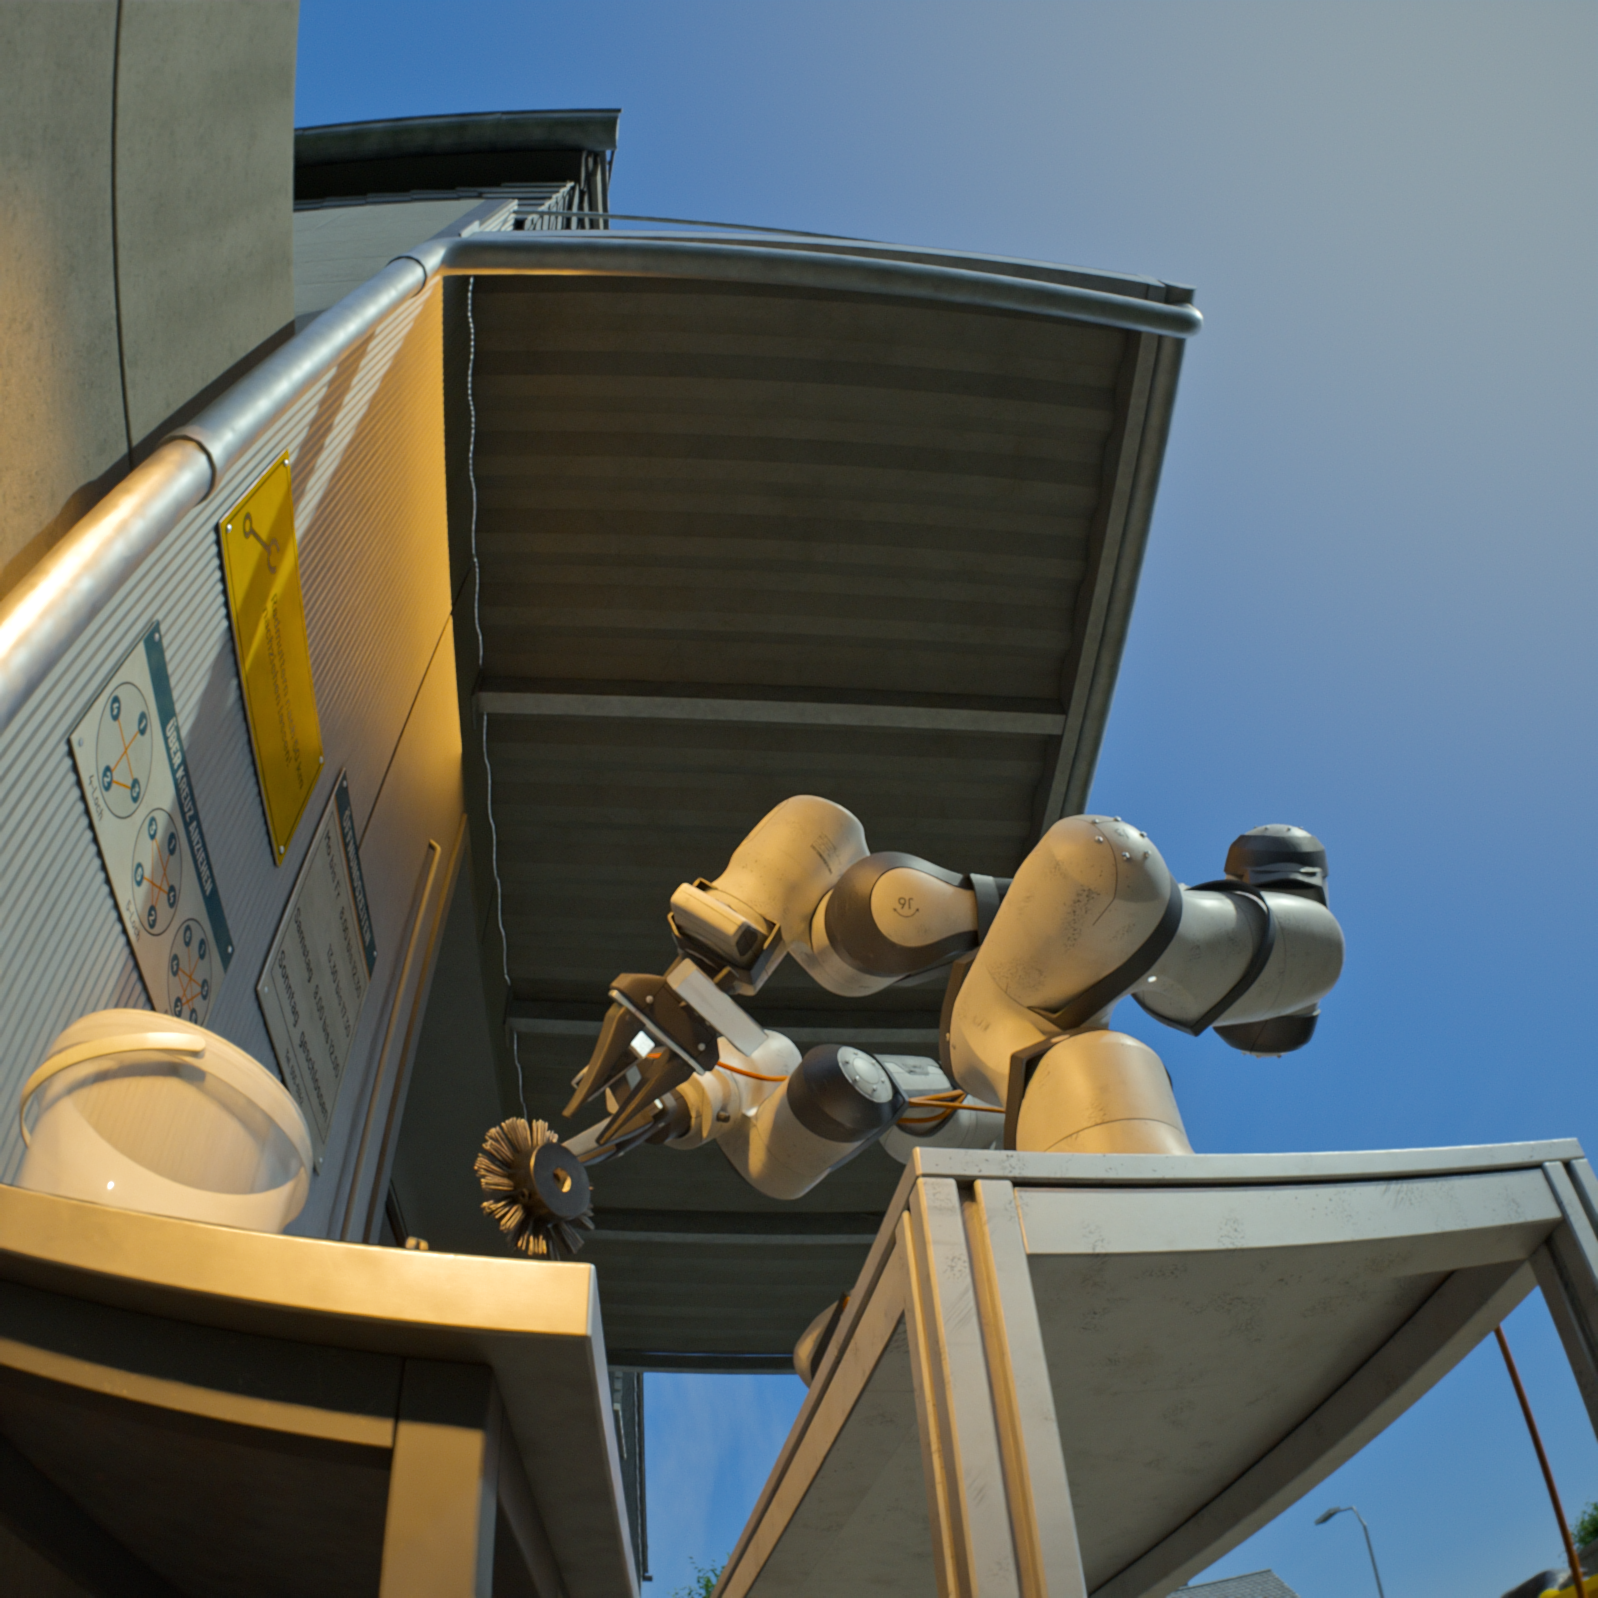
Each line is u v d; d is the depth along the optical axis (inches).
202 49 38.07
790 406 107.03
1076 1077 29.29
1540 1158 20.82
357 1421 17.25
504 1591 22.13
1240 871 41.99
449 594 103.27
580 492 111.83
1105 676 122.35
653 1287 188.36
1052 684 126.34
